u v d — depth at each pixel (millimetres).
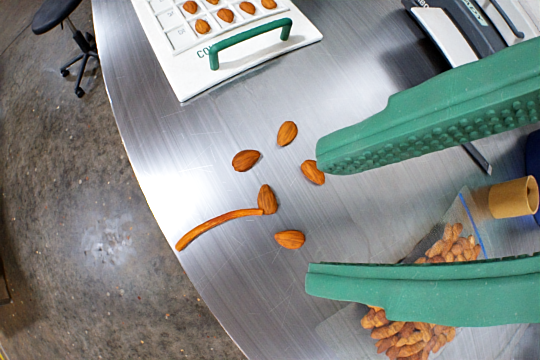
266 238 200
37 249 858
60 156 971
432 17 208
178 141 201
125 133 194
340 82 234
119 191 1013
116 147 1040
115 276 944
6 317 660
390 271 61
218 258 191
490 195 245
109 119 1052
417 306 51
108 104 1061
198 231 187
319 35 232
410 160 233
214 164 203
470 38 205
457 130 58
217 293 186
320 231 208
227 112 211
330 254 206
